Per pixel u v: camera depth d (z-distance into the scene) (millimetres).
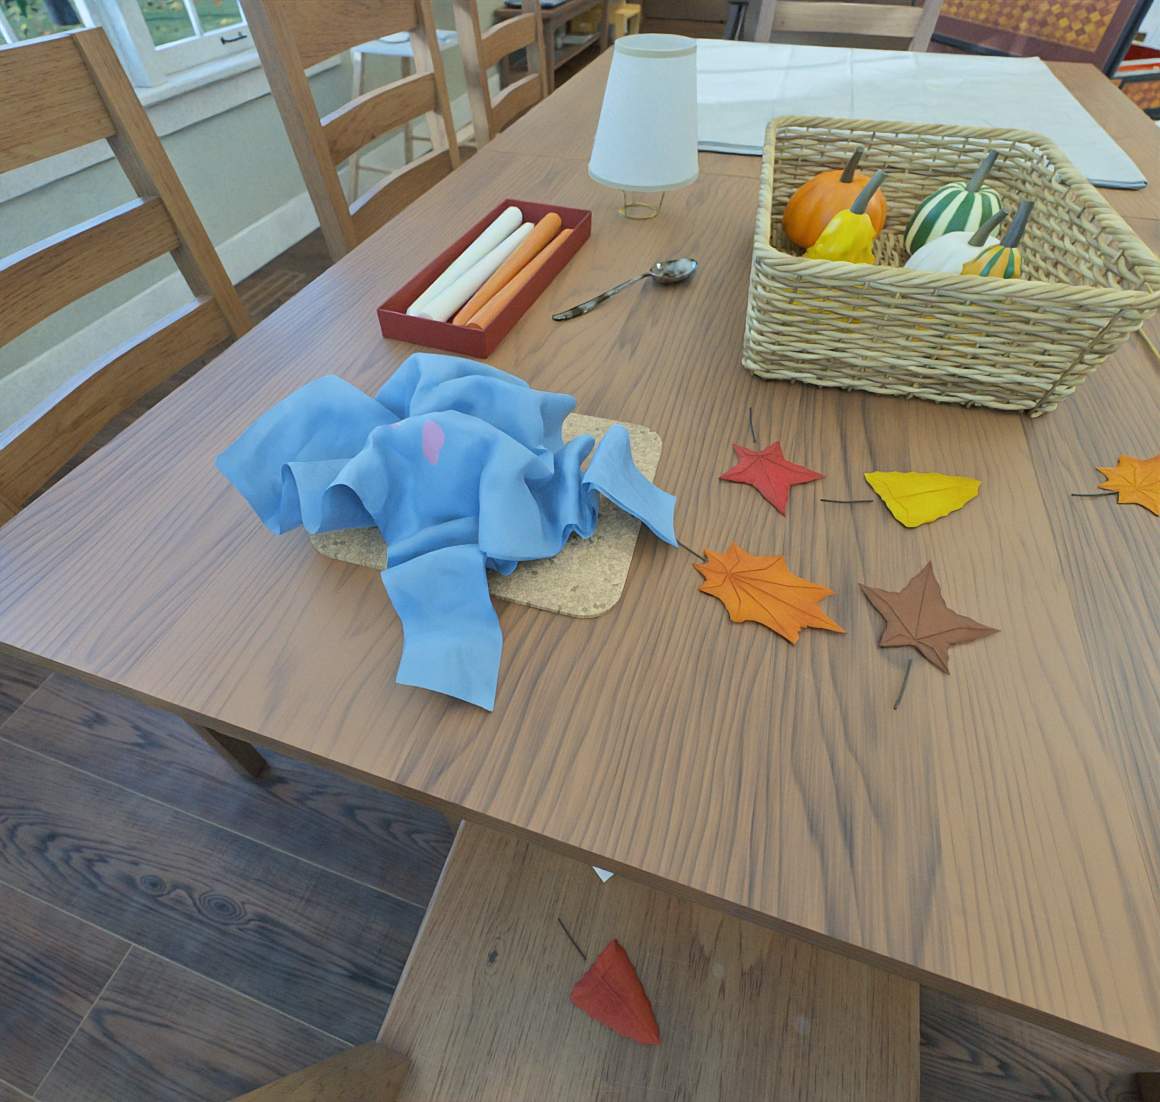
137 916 909
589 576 369
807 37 2668
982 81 1126
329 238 885
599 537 390
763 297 455
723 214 744
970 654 337
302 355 538
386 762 297
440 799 287
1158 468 435
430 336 537
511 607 358
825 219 606
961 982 239
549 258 603
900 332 441
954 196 579
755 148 890
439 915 517
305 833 987
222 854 966
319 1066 360
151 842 978
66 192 1646
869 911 255
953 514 407
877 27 1430
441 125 1060
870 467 439
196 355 726
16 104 520
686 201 772
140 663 333
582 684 325
